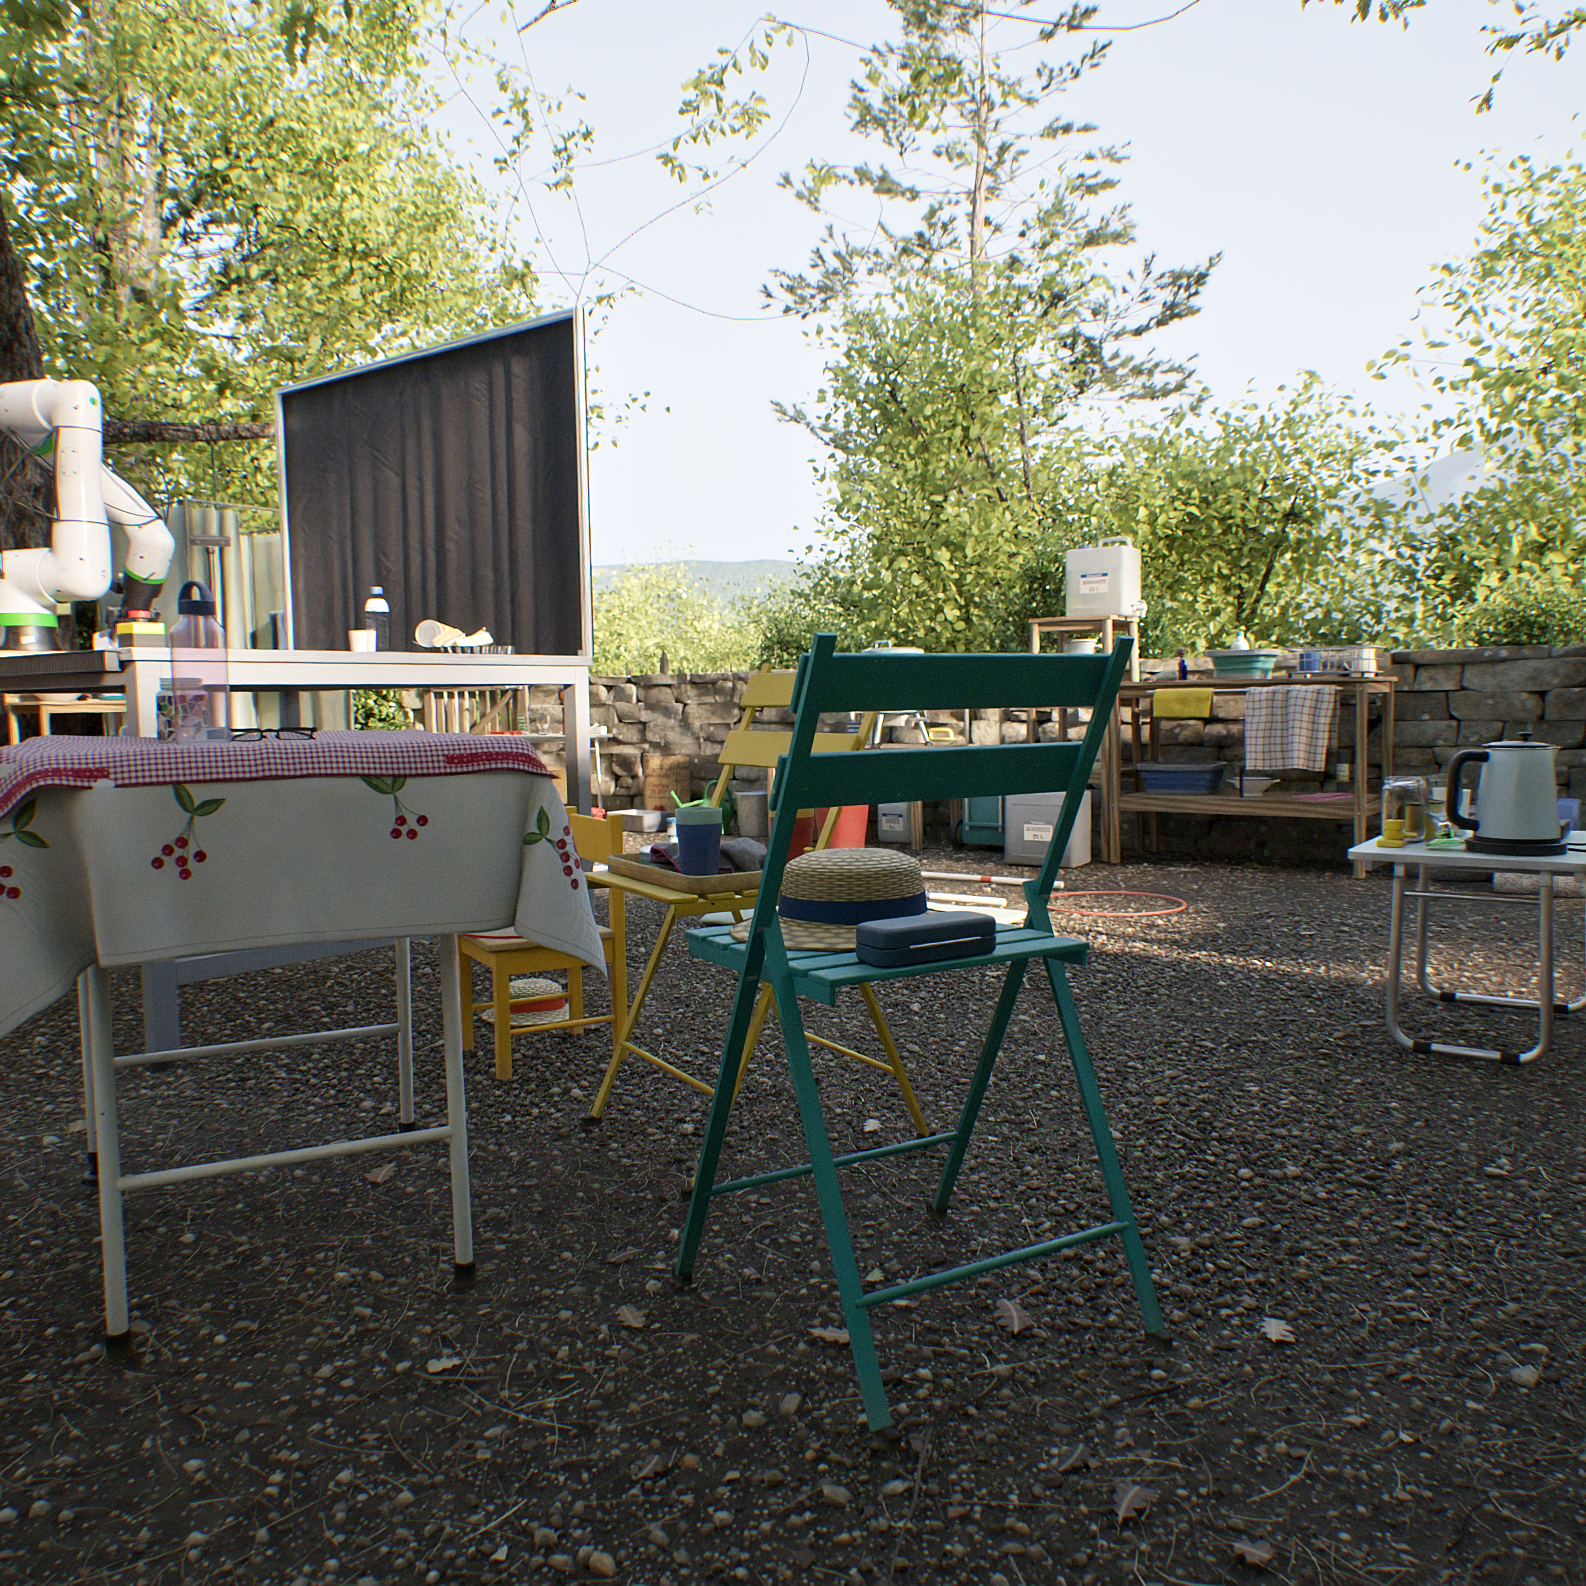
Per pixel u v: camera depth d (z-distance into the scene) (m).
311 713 7.957
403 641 4.223
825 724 7.444
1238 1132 2.260
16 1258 1.834
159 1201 2.025
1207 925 4.262
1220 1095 2.461
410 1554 1.175
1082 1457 1.300
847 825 6.334
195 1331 1.610
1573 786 5.315
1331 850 5.890
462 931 1.590
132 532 3.492
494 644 3.968
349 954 4.044
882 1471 1.300
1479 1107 2.380
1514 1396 1.414
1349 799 5.392
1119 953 3.852
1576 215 7.849
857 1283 1.370
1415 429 8.351
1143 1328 1.568
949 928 1.470
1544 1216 1.878
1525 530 8.463
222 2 8.636
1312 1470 1.276
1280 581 10.785
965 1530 1.205
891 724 6.631
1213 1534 1.181
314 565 4.484
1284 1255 1.781
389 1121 2.420
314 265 8.989
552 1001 3.133
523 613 3.870
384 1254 1.822
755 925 1.460
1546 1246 1.784
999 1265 1.454
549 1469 1.308
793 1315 1.626
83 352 8.355
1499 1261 1.734
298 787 1.496
